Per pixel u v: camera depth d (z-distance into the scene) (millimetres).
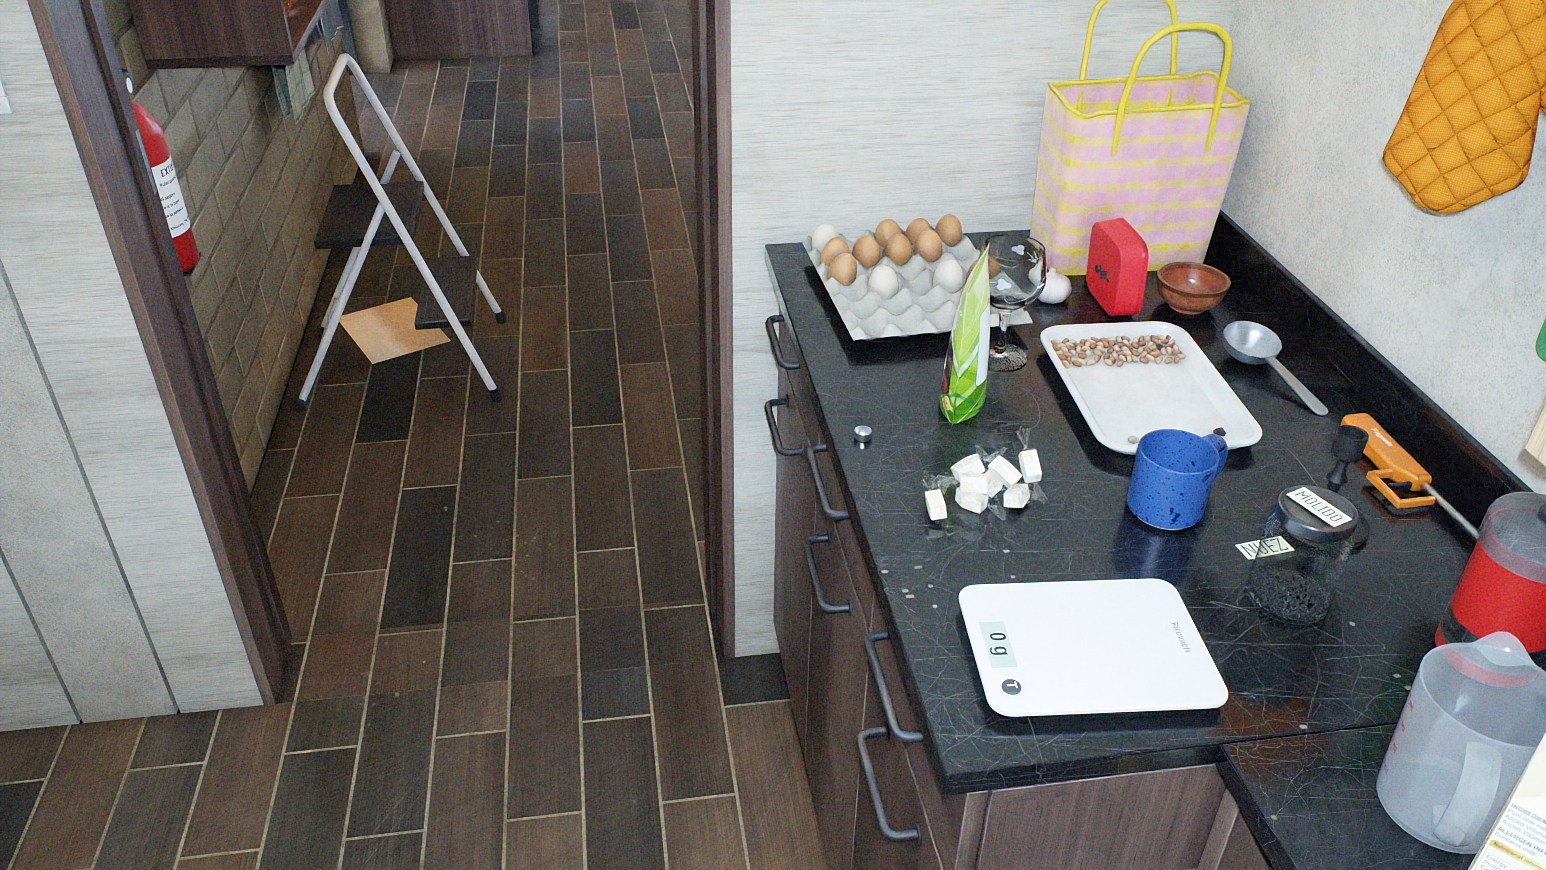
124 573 2058
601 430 3025
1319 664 1131
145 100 2316
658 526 2714
